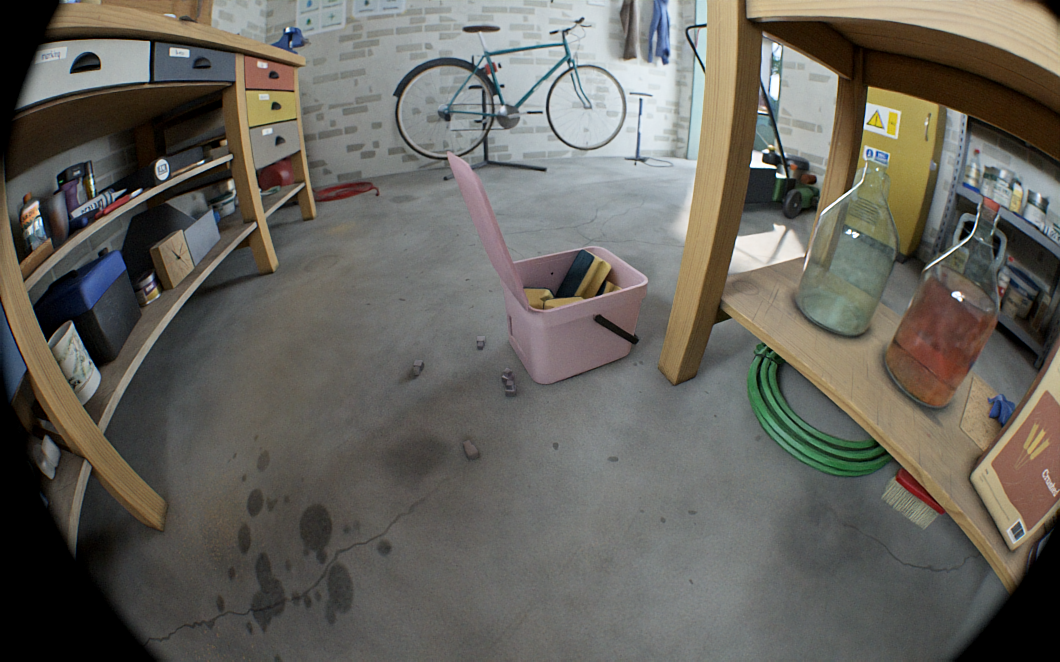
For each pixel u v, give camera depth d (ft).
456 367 2.322
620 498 1.471
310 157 7.264
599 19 8.258
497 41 7.727
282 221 5.250
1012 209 1.853
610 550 1.217
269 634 0.481
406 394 2.058
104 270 0.877
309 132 6.975
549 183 7.003
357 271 3.546
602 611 0.941
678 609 0.907
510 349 2.518
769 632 0.677
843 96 1.814
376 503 1.344
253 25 4.522
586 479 1.581
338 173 7.764
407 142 6.917
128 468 0.565
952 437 0.730
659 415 1.957
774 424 1.632
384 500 1.370
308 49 5.982
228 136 2.554
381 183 7.405
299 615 0.660
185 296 1.678
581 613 0.937
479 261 3.799
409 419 1.878
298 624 0.614
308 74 6.292
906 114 3.220
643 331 2.720
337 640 0.623
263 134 3.202
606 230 4.678
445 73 7.678
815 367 1.357
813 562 0.930
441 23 7.004
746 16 1.154
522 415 1.971
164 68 1.092
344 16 5.959
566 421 1.936
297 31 3.414
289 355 2.244
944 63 0.911
